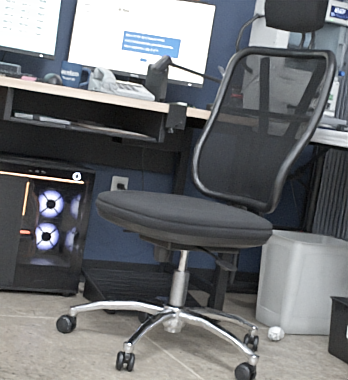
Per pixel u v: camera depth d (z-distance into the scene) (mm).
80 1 3463
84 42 3467
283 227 3746
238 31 3866
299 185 4116
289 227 3762
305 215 4123
